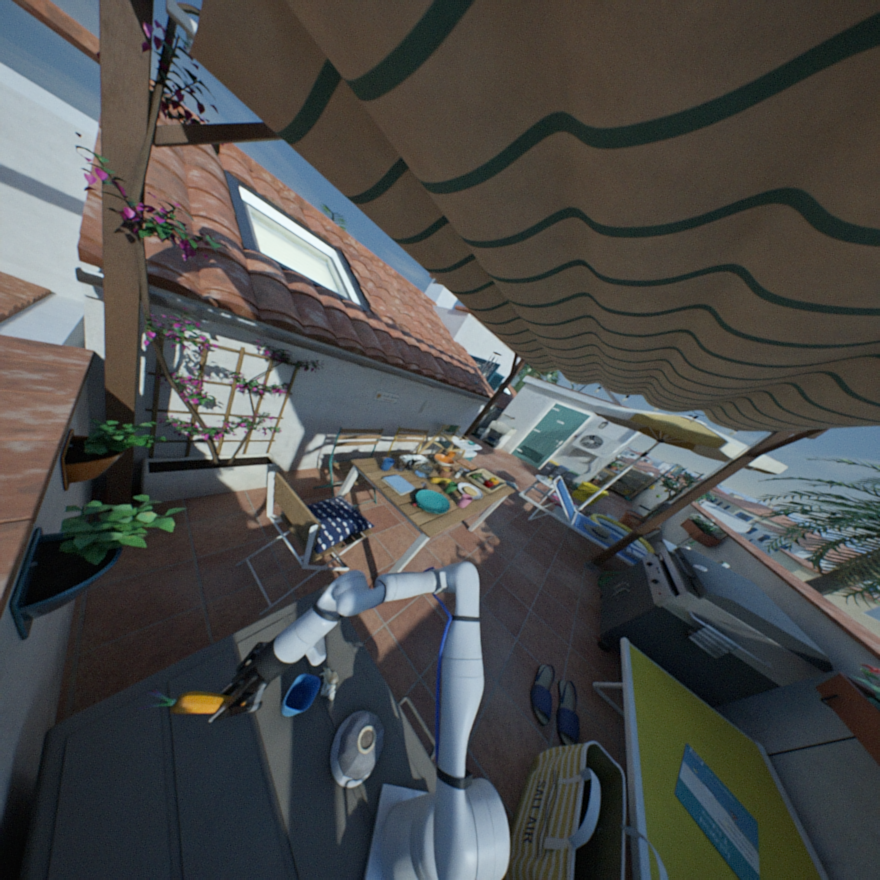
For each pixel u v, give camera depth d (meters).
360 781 0.498
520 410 5.940
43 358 0.782
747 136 0.318
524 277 0.819
